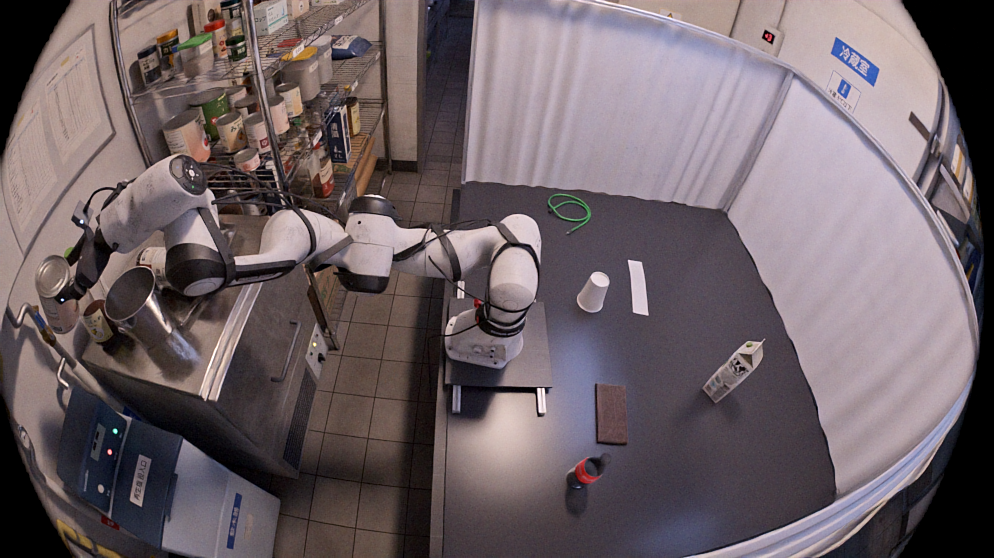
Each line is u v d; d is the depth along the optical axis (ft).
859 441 2.722
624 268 4.712
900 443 2.049
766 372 3.855
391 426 5.462
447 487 2.923
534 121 4.857
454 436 3.218
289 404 4.321
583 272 4.600
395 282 7.210
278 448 3.944
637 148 5.115
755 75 4.083
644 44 3.982
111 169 2.816
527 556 2.596
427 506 4.762
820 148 3.647
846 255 3.295
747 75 4.103
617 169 5.361
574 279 4.514
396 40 7.025
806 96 3.745
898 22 1.686
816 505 2.745
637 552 2.622
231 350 2.912
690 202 5.763
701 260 4.971
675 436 3.334
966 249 2.291
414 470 5.075
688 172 5.379
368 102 7.968
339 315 6.135
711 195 5.666
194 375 2.594
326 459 5.002
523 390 3.562
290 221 2.266
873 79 2.622
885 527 3.785
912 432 1.905
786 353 4.050
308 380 4.976
